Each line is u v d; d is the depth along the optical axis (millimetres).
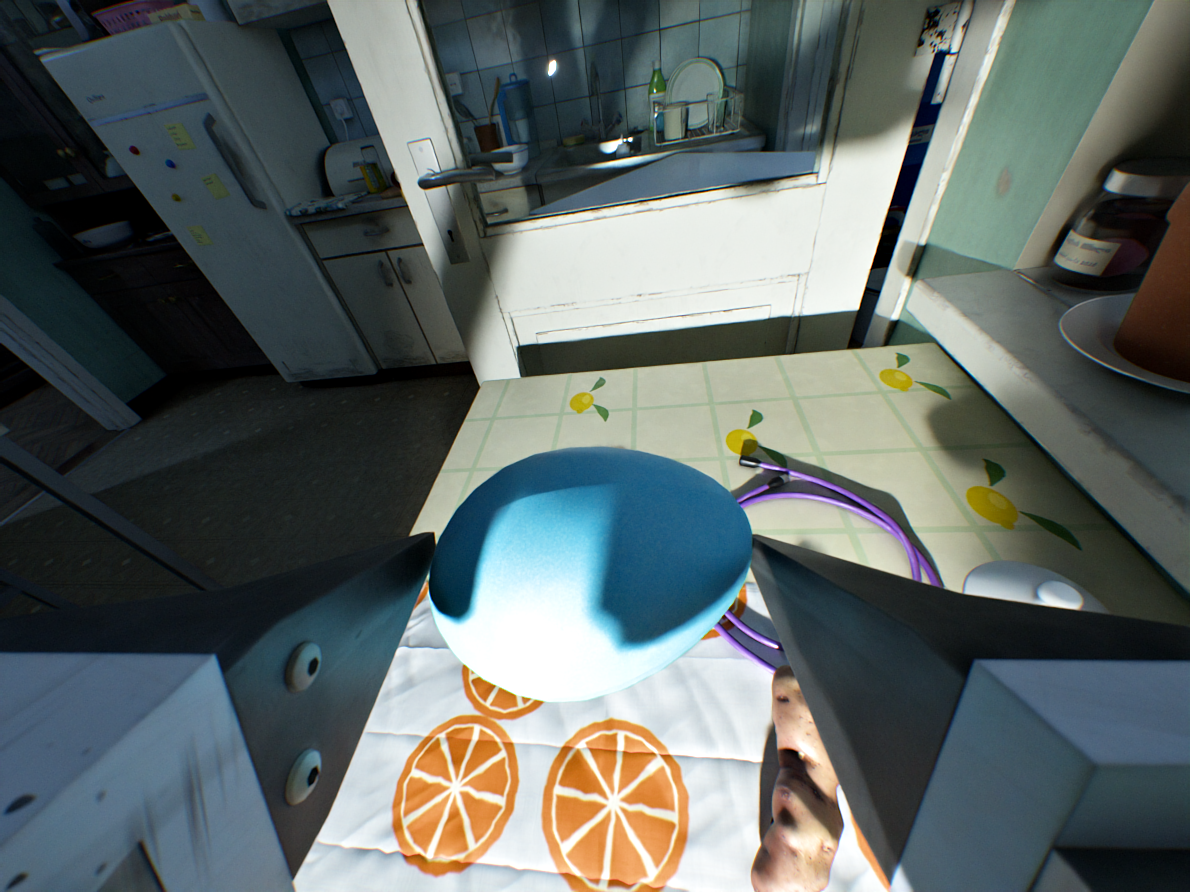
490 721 340
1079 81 401
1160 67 365
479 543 84
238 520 1719
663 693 335
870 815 60
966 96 529
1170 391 321
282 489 1820
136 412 2496
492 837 288
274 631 52
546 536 79
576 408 629
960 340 435
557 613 76
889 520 402
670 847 270
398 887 277
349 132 1986
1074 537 373
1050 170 435
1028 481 421
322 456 1949
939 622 54
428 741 337
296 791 55
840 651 67
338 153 1857
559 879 268
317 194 1901
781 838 239
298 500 1750
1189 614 318
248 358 2488
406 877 280
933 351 593
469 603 82
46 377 2226
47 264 2157
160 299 2233
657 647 82
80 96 1497
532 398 667
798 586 80
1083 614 57
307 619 58
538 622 77
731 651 349
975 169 534
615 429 580
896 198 1641
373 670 76
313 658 57
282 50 1751
